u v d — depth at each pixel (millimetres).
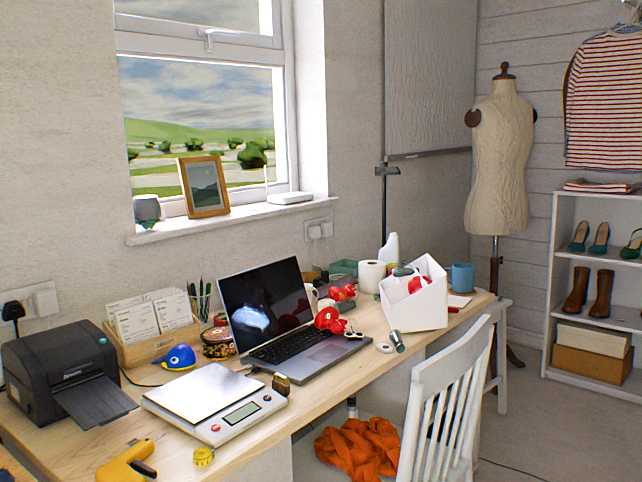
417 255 2832
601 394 2608
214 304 1806
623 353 2570
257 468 1079
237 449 1026
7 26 1234
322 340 1485
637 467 2069
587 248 2690
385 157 2442
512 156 2477
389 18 2338
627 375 2672
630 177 2662
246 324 1429
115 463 953
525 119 2492
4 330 1310
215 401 1139
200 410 1105
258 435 1070
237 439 1058
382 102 2411
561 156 2857
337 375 1312
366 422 1535
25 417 1163
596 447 2197
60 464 997
